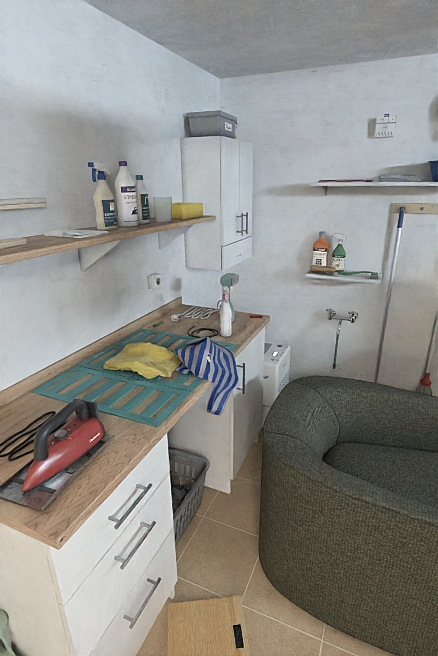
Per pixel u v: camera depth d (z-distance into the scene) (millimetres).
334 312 2683
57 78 1353
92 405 1093
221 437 1989
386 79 2131
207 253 2312
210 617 1484
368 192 2356
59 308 1507
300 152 2434
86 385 1436
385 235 2398
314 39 1804
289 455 1341
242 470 2276
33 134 1296
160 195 2044
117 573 1118
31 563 906
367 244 2458
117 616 1152
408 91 2110
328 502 1247
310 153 2412
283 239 2665
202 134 2128
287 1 1422
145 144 1865
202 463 2011
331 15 1544
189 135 2233
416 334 2523
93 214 1607
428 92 2077
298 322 2828
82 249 1538
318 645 1415
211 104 2428
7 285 1285
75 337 1610
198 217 2007
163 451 1277
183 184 2224
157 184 2004
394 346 2607
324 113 2308
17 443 1126
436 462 1621
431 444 1726
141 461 1155
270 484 1428
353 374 2793
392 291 2493
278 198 2585
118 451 1090
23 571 938
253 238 2750
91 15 1453
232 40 1811
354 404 1779
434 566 1153
